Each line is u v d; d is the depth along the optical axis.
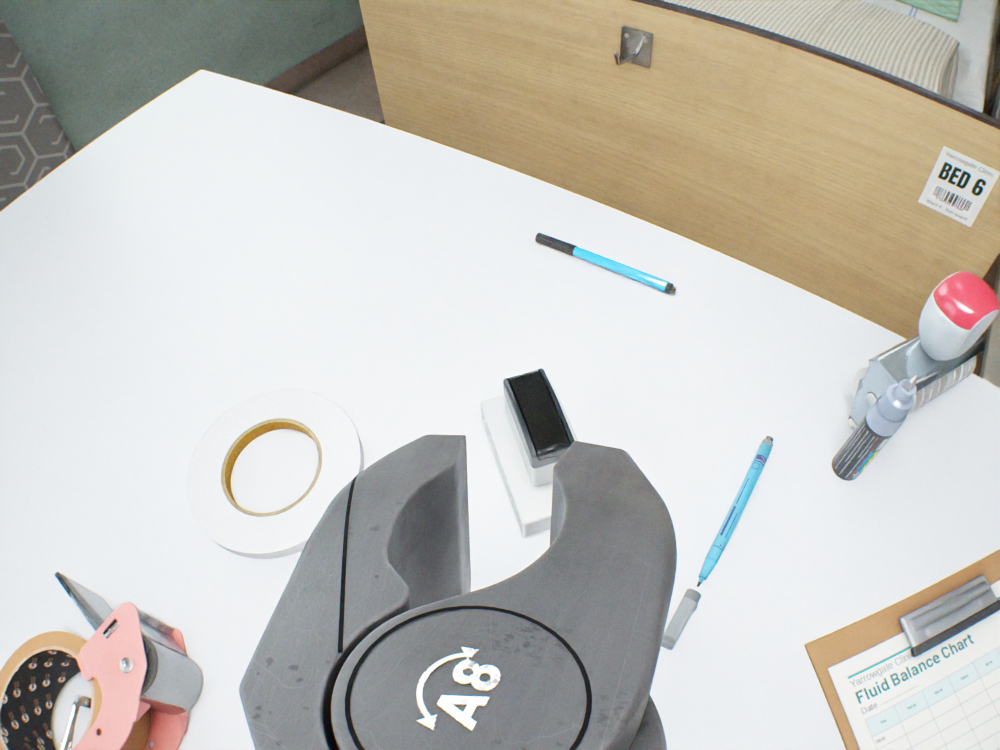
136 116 0.825
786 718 0.336
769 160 0.706
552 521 0.159
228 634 0.390
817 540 0.403
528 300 0.549
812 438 0.450
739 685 0.352
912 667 0.339
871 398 0.415
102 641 0.329
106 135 0.803
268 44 2.120
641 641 0.098
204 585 0.412
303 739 0.080
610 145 0.844
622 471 0.157
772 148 0.692
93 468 0.473
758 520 0.416
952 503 0.406
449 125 1.012
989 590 0.356
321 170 0.688
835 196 0.681
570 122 0.857
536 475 0.399
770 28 0.868
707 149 0.752
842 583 0.383
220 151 0.735
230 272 0.599
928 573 0.378
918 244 0.648
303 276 0.587
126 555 0.426
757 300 0.534
